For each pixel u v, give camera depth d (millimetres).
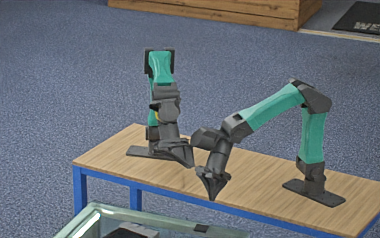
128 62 6686
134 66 6622
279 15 7269
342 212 3111
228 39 7119
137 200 3807
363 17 7586
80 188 3440
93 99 6118
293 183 3260
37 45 6954
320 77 6494
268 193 3215
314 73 6555
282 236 4694
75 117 5875
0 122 5797
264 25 7362
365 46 7029
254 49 6944
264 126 5799
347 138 5669
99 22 7411
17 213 4853
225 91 6261
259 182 3282
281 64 6693
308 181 3168
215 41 7078
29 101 6077
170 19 7496
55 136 5638
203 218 4835
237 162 3410
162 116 2950
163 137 3014
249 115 2965
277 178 3309
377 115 5962
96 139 5610
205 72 6544
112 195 5029
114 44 6994
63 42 7016
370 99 6179
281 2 7216
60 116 5885
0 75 6447
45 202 4954
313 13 7624
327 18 7569
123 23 7399
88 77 6437
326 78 6480
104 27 7312
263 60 6755
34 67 6581
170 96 3027
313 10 7604
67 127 5748
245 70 6586
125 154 3453
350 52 6917
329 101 3004
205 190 3227
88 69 6562
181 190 3228
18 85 6301
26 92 6201
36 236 4663
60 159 5381
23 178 5179
